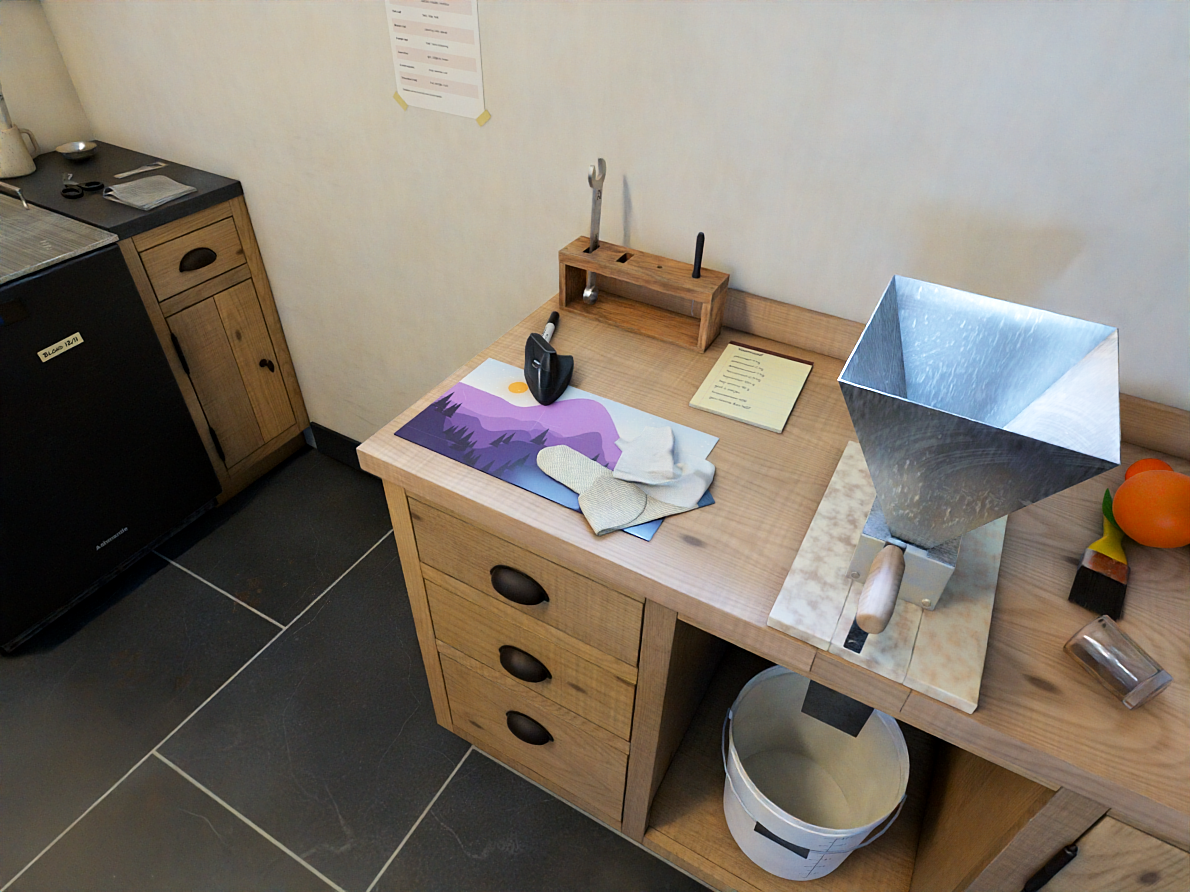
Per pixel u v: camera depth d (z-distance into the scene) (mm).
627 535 913
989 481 662
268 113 1622
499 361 1207
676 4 1077
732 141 1148
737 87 1099
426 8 1282
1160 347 1015
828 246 1166
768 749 1463
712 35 1076
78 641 1777
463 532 1050
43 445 1558
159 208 1651
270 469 2276
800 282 1224
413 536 1130
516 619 1116
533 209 1412
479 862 1418
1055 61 898
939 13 928
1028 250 1028
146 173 1818
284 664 1744
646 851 1442
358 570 1975
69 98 1922
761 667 1616
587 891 1384
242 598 1891
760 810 1163
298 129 1604
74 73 1891
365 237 1692
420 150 1468
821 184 1118
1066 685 764
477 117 1356
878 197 1088
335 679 1717
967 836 1056
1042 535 934
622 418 1096
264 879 1383
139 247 1639
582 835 1462
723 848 1320
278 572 1962
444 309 1696
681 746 1468
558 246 1431
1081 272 1011
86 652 1754
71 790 1501
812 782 1415
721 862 1301
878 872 1296
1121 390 1071
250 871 1393
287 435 2225
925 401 858
